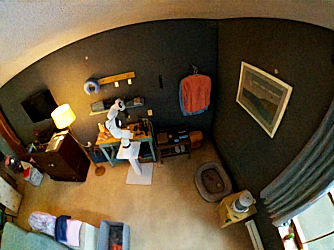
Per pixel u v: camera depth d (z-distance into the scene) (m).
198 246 1.291
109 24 1.059
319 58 0.384
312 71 0.481
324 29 0.242
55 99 1.936
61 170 2.050
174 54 1.823
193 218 1.664
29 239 0.697
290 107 0.779
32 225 0.900
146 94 2.173
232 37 1.347
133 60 1.806
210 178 2.126
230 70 1.642
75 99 2.020
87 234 1.184
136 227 1.617
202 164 2.255
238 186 1.808
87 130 2.456
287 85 0.751
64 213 1.703
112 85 1.993
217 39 1.712
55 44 0.974
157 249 1.319
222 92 2.037
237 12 0.791
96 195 2.082
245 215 1.113
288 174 0.686
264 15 0.650
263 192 0.994
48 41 0.681
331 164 0.317
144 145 2.720
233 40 1.351
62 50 1.479
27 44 0.431
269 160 1.107
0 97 1.502
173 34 1.636
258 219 1.181
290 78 0.715
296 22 0.442
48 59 1.490
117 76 1.900
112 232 1.484
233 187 1.952
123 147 1.878
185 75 2.048
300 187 0.540
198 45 1.763
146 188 2.182
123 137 1.776
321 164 0.398
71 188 2.177
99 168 2.565
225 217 1.431
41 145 1.684
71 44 1.465
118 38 1.572
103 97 2.093
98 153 2.641
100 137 2.257
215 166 2.221
